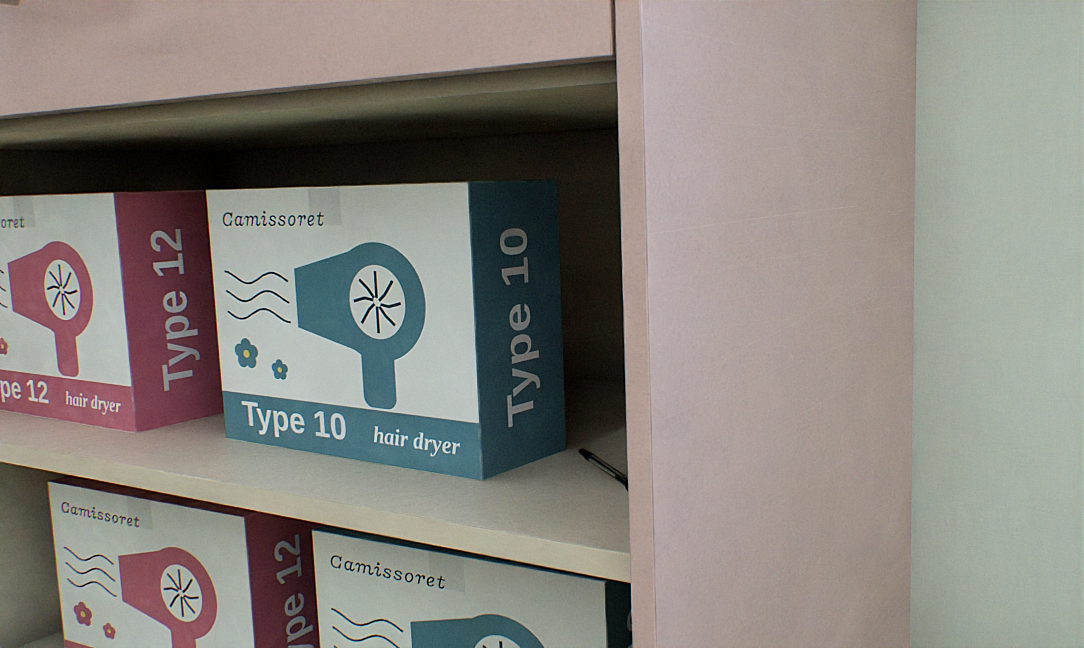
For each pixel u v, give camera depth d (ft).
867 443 2.648
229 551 2.941
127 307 2.846
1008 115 2.744
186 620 3.075
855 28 2.427
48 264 3.007
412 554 2.613
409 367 2.397
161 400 2.944
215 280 2.732
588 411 3.003
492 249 2.308
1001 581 2.915
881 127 2.618
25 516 3.649
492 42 1.772
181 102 2.283
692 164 1.789
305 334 2.572
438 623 2.603
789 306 2.178
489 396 2.327
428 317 2.345
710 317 1.875
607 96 2.028
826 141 2.308
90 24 2.303
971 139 2.799
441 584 2.581
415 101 2.014
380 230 2.390
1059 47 2.661
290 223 2.549
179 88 2.184
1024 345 2.801
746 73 1.950
